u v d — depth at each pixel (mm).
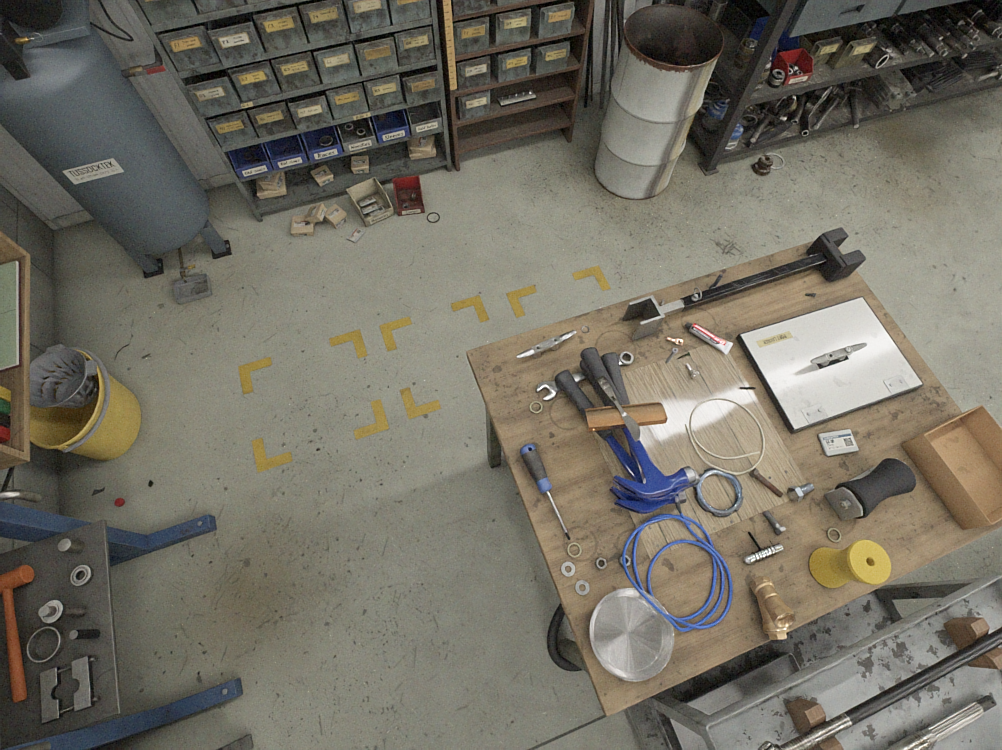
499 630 1715
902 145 2693
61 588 1328
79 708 1207
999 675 934
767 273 1231
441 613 1731
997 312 2279
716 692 1217
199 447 1940
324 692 1628
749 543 1023
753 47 2215
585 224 2416
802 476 1080
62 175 1678
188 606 1717
